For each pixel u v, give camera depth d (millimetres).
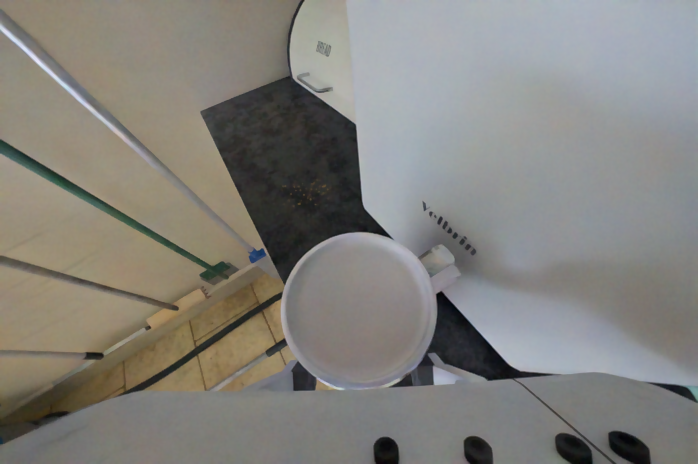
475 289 175
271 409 64
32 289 621
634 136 59
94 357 866
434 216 170
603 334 99
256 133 472
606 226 76
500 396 63
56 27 350
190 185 692
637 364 92
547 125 76
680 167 54
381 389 73
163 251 804
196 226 813
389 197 220
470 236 147
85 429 56
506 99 83
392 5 100
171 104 521
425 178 154
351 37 136
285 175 388
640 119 56
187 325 1168
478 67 85
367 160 216
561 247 96
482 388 68
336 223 321
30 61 358
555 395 60
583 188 77
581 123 68
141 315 966
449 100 104
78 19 358
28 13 326
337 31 400
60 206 528
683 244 61
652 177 60
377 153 192
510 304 147
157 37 429
